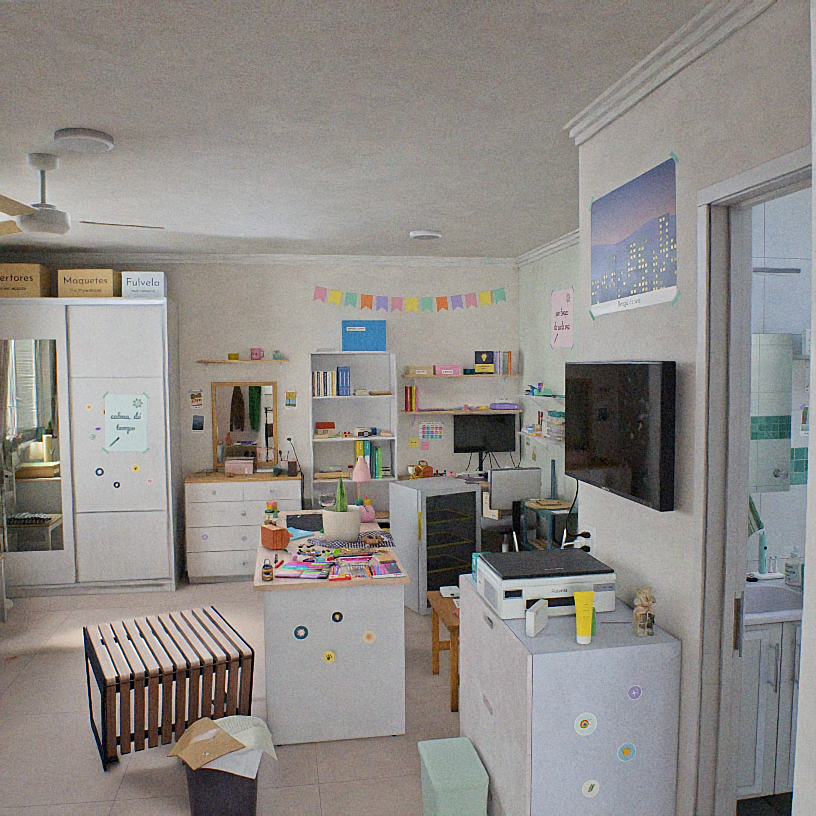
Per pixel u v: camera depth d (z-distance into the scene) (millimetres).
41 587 5246
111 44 1984
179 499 5762
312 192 3792
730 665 1982
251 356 5902
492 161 3233
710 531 1962
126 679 2880
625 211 2397
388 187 3702
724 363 1942
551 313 5559
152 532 5395
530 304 6029
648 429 2126
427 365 6037
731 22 1763
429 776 2366
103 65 2125
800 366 2835
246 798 2588
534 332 5946
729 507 1954
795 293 2815
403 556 5037
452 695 3490
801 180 1636
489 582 2409
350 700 3224
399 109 2556
